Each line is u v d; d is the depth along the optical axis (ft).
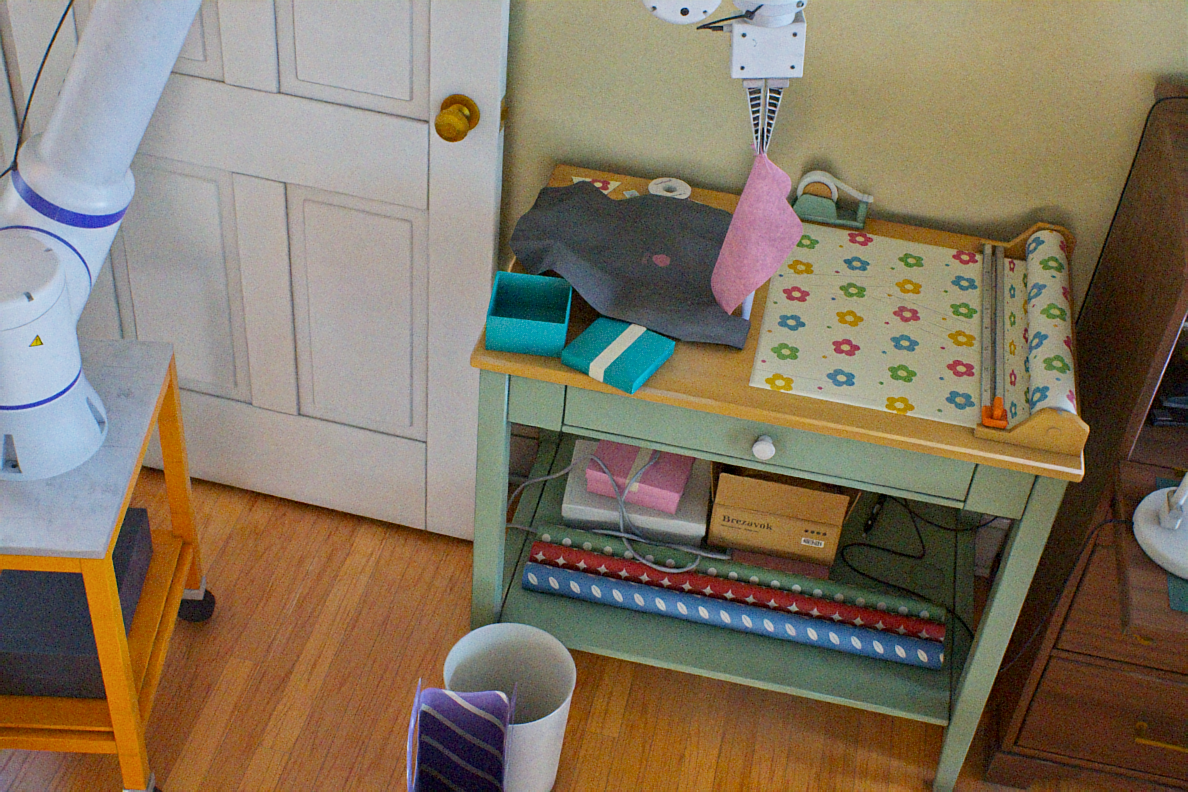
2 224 6.819
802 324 7.427
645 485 8.622
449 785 7.778
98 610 6.803
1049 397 6.814
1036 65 7.638
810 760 8.497
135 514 8.071
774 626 8.262
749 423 7.034
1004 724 8.323
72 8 7.803
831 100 7.975
